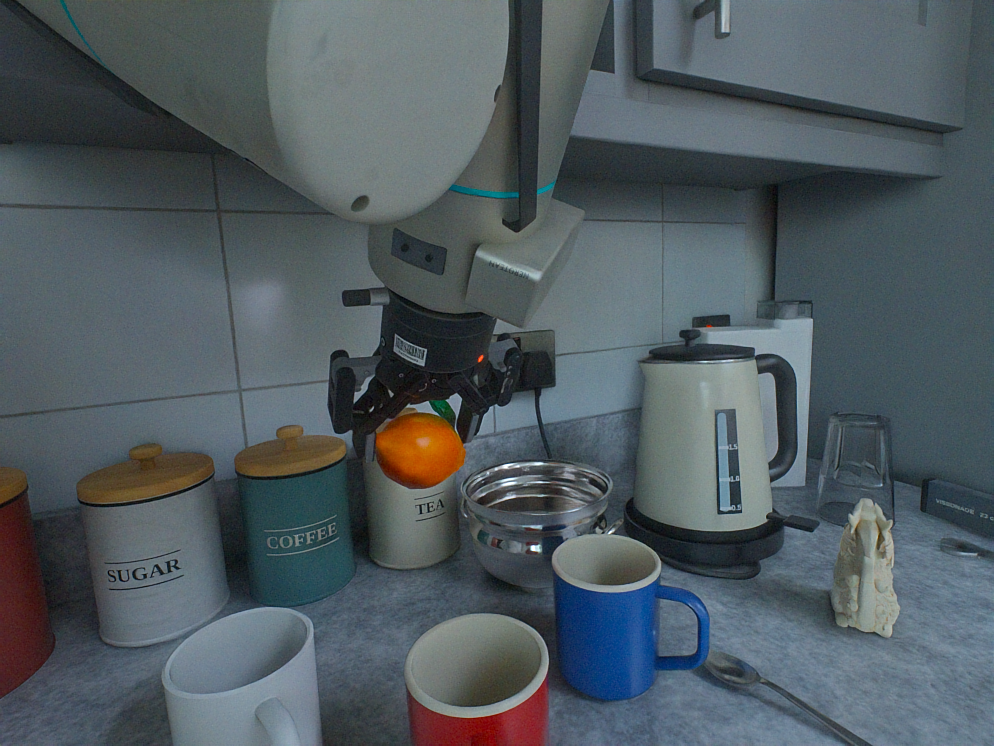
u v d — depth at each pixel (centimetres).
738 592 51.2
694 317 91.0
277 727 27.4
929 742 33.9
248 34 13.6
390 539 57.8
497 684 34.6
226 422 60.5
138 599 46.5
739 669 40.5
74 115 42.9
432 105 17.4
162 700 40.7
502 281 26.6
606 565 44.5
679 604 49.8
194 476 48.7
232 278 59.3
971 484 71.5
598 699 38.4
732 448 55.8
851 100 54.0
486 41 17.9
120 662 45.3
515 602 51.3
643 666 38.1
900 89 57.6
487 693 34.8
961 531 61.1
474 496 58.8
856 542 44.8
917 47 58.2
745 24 46.4
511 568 50.7
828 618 46.7
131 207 54.6
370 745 35.8
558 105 23.5
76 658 46.1
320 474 51.9
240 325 60.1
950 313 71.7
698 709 37.5
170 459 52.9
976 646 42.4
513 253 26.7
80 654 46.6
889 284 78.1
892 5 56.5
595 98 42.4
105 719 39.1
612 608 36.8
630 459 86.8
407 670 29.4
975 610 46.8
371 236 29.5
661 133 45.7
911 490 73.2
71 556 54.4
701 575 54.4
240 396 61.0
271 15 13.0
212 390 59.5
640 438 62.6
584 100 41.9
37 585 45.4
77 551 54.5
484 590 53.6
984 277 68.0
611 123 43.3
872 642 43.4
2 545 41.8
